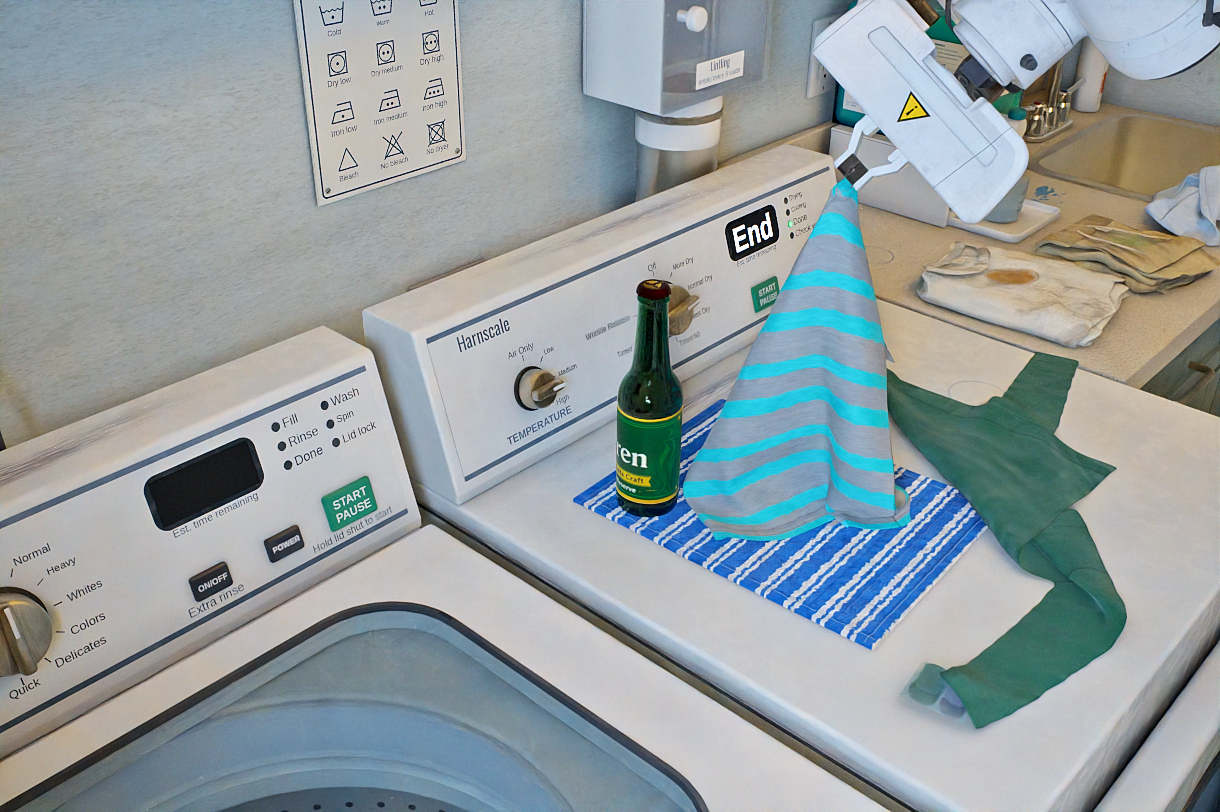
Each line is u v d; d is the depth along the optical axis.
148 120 1.074
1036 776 0.884
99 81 1.030
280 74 1.156
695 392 1.361
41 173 1.021
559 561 1.095
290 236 1.230
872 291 1.068
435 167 1.334
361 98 1.228
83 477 0.910
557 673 0.928
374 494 1.093
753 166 1.507
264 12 1.120
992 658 0.987
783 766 0.850
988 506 1.140
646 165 1.508
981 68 1.025
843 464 1.100
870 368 1.074
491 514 1.156
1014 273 1.587
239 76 1.125
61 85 1.008
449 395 1.144
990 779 0.881
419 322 1.129
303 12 1.145
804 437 1.136
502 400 1.190
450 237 1.394
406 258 1.356
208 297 1.184
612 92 1.433
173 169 1.109
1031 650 0.996
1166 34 0.842
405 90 1.266
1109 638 1.006
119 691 0.944
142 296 1.131
